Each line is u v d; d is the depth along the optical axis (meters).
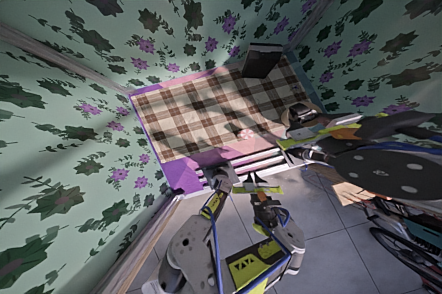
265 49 0.469
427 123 0.324
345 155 0.114
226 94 0.584
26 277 0.160
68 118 0.296
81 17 0.266
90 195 0.265
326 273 1.386
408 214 1.016
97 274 0.220
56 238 0.196
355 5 0.344
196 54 0.472
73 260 0.202
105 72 0.436
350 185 0.839
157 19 0.312
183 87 0.586
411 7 0.270
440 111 0.297
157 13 0.299
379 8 0.310
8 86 0.227
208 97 0.583
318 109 0.465
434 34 0.261
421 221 0.882
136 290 1.374
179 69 0.533
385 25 0.313
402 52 0.308
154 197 0.439
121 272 0.230
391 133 0.102
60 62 0.334
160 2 0.279
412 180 0.081
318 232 1.412
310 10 0.417
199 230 0.188
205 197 1.436
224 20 0.366
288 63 0.594
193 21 0.343
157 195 0.458
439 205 0.085
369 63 0.372
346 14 0.369
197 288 0.115
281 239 0.204
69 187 0.240
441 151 0.076
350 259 1.395
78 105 0.335
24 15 0.239
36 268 0.169
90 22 0.280
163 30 0.345
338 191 0.837
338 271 1.387
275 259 0.162
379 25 0.322
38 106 0.254
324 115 0.206
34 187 0.200
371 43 0.350
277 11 0.385
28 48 0.277
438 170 0.074
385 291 1.375
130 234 0.304
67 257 0.198
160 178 0.524
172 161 0.566
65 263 0.193
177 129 0.574
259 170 0.556
